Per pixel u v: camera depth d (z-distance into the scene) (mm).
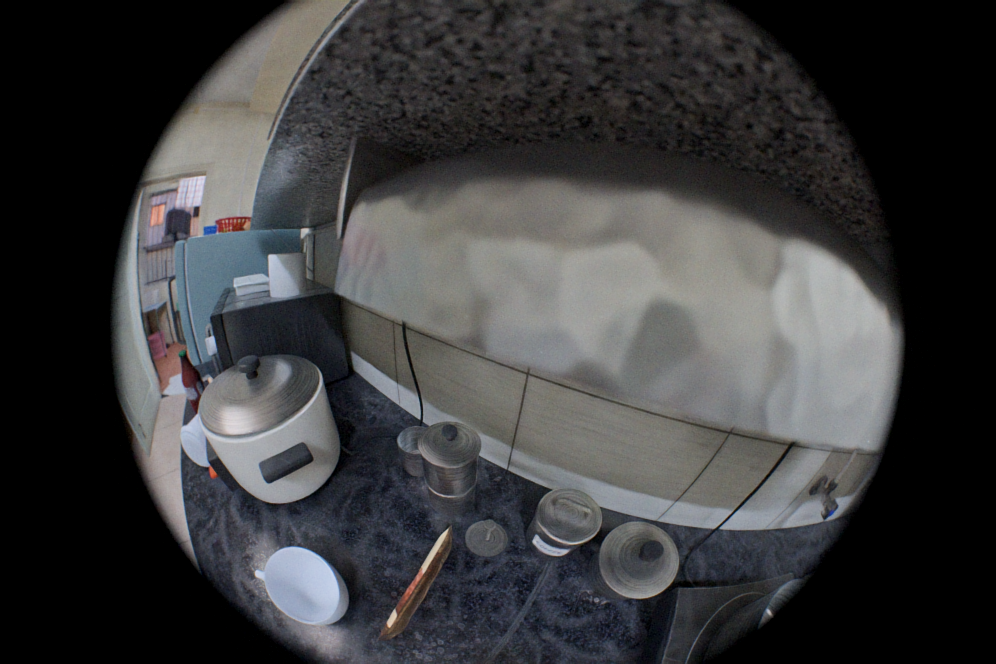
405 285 75
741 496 168
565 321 51
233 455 110
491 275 59
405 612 85
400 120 88
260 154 885
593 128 85
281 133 60
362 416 430
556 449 312
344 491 247
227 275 411
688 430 214
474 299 62
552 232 52
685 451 218
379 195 86
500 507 293
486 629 97
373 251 85
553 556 192
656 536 176
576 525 191
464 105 78
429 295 69
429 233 70
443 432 239
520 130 101
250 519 103
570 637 81
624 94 52
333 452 267
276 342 341
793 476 112
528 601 141
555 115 81
